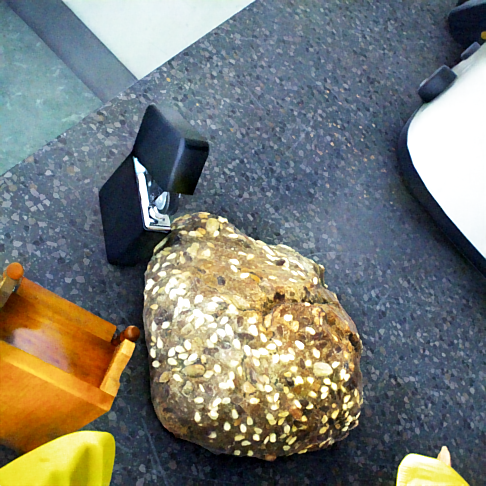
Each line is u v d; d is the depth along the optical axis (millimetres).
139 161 336
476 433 424
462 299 468
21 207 336
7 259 322
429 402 415
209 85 432
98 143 373
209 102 426
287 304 333
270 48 475
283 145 443
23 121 1381
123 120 388
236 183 410
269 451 331
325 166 454
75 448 108
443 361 435
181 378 314
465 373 440
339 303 376
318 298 354
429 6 602
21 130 1371
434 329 443
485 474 414
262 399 317
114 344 253
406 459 112
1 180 337
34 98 1416
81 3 1402
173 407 312
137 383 329
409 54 556
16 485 96
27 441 272
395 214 469
